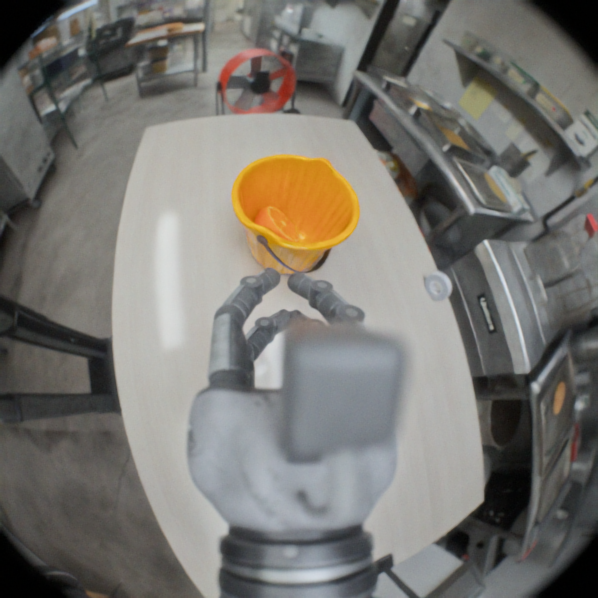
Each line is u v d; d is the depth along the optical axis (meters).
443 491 0.391
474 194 0.631
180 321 0.411
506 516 0.558
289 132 0.662
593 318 0.525
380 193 0.642
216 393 0.080
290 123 0.684
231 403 0.078
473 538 0.612
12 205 0.806
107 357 0.857
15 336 0.334
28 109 0.492
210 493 0.062
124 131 1.515
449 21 0.578
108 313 1.055
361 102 1.205
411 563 0.517
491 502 0.745
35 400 0.335
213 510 0.304
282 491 0.055
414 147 0.771
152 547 0.640
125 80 1.921
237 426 0.072
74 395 0.548
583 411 0.519
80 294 1.033
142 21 1.217
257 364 0.418
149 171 0.505
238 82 1.283
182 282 0.435
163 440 0.332
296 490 0.056
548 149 0.567
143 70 1.509
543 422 0.382
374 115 0.955
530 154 0.653
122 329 0.377
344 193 0.384
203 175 0.532
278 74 1.408
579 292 0.513
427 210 1.388
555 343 0.697
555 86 0.310
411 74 1.193
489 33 0.420
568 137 0.336
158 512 0.272
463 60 0.655
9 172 0.580
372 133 1.485
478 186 0.681
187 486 0.311
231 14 4.604
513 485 0.756
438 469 0.410
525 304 0.480
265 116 0.676
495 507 0.683
